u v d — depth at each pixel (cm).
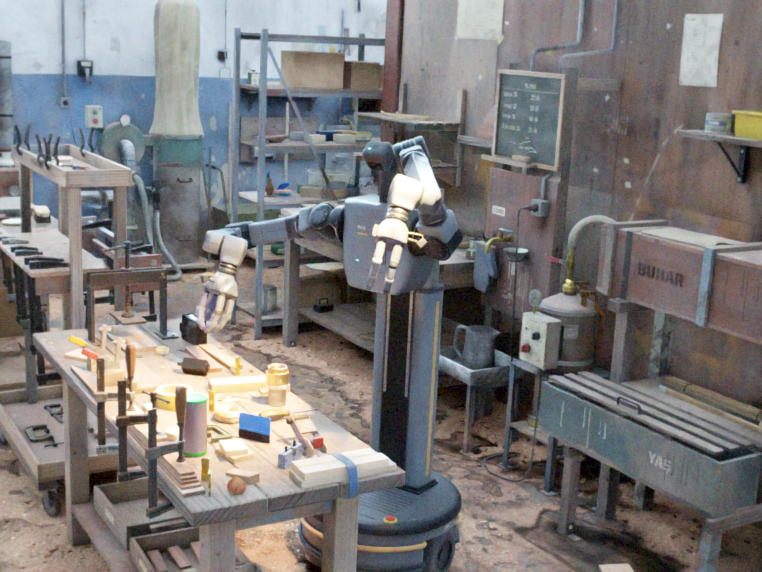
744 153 424.1
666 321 424.9
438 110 613.6
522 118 492.9
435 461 485.6
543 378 451.8
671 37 455.3
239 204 885.2
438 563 377.8
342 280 696.2
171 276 802.8
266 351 637.9
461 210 601.9
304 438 280.5
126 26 812.9
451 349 522.3
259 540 401.7
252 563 325.0
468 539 410.8
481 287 520.9
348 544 280.1
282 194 667.9
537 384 502.1
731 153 432.6
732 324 367.7
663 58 460.3
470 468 479.5
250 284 807.8
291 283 635.6
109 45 809.7
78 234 390.7
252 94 878.7
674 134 458.6
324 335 676.9
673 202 462.5
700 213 449.8
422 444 385.3
